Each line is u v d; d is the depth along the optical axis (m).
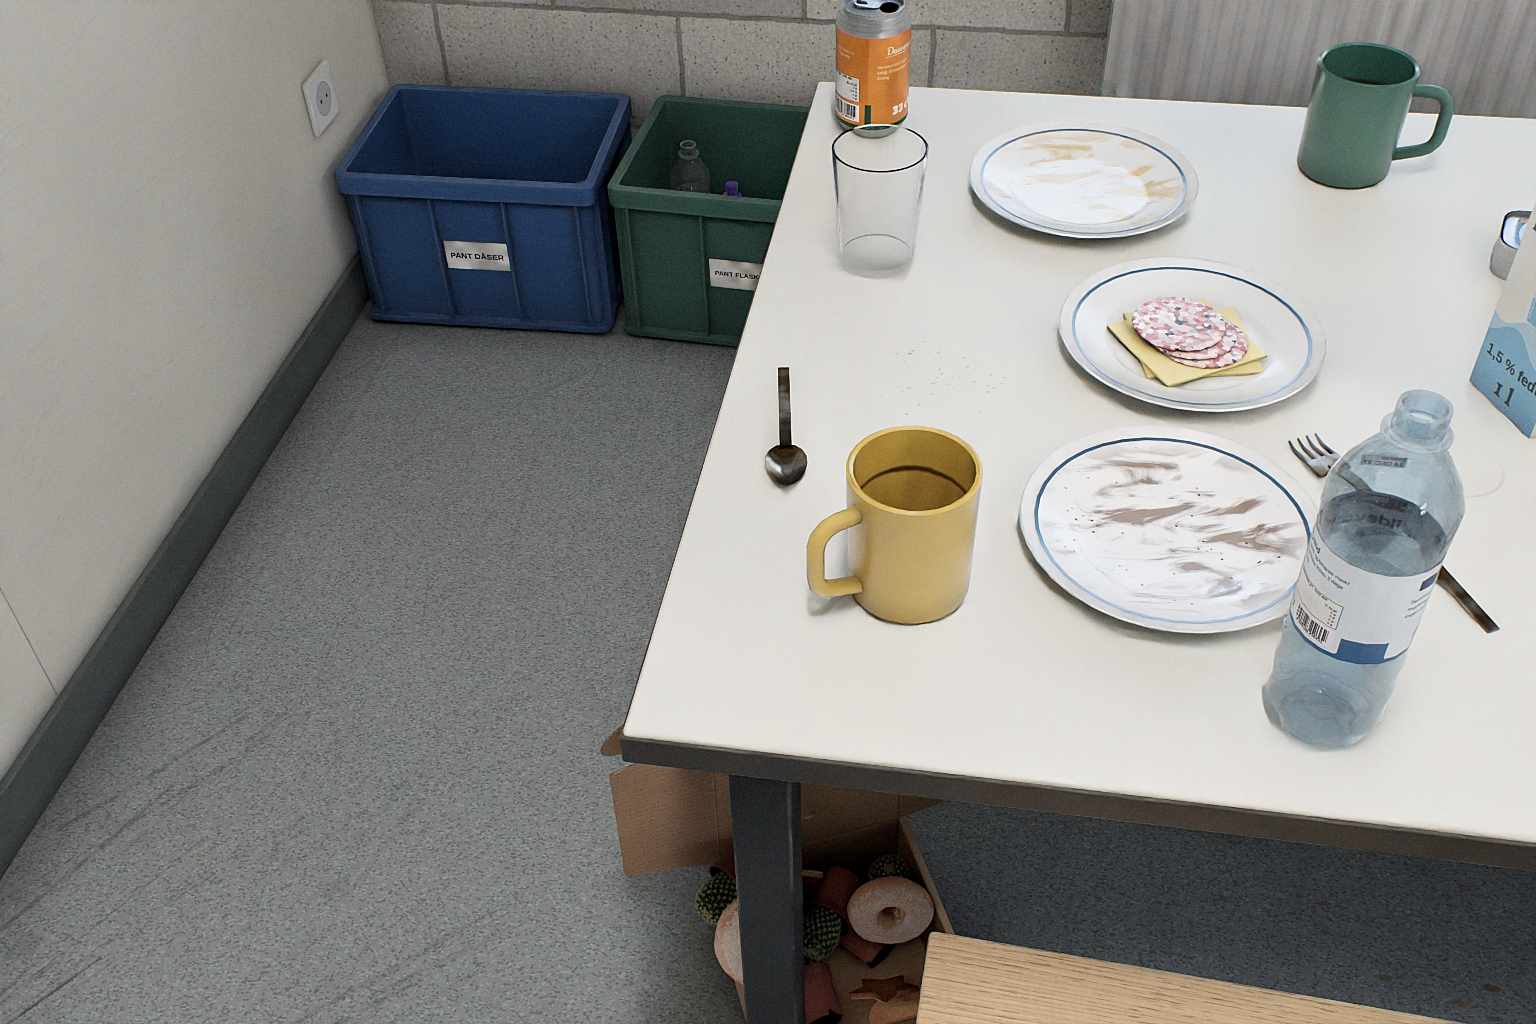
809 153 1.328
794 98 2.403
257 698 1.841
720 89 2.413
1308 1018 1.023
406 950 1.580
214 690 1.852
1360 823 0.799
